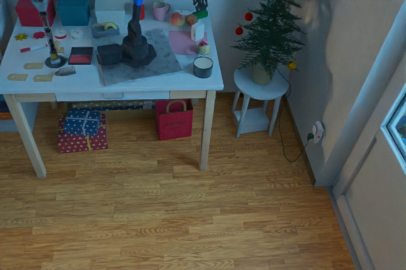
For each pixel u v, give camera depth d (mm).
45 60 2002
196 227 2264
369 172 2091
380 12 1724
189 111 2536
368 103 1986
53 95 1945
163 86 1934
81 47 2085
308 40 2533
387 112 1865
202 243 2200
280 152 2684
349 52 2008
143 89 1928
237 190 2453
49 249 2115
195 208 2346
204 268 2105
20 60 1989
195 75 1995
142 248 2156
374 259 2071
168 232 2230
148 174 2487
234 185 2477
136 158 2564
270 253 2189
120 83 1917
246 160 2617
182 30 2264
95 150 2584
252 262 2147
